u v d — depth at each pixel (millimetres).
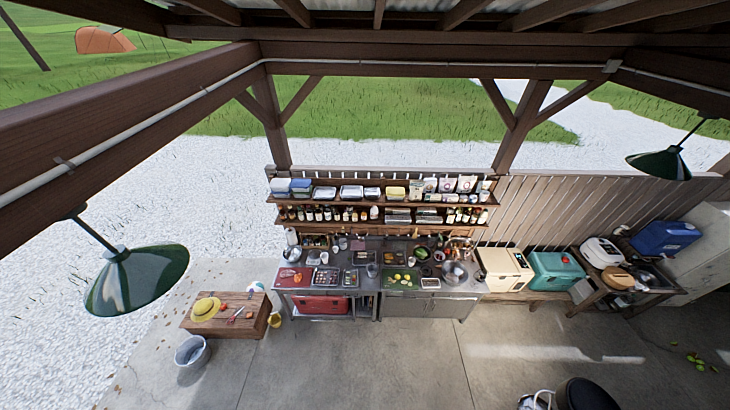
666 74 1361
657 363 2589
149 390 2340
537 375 2480
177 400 2285
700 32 1563
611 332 2820
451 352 2626
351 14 1582
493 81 1722
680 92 1299
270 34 1523
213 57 1110
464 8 1170
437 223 2352
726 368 2570
